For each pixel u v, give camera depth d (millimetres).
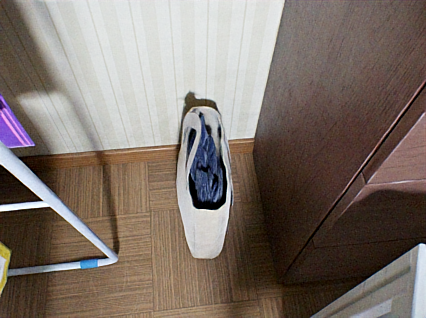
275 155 873
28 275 965
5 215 1035
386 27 393
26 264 977
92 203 1056
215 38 774
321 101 577
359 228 605
